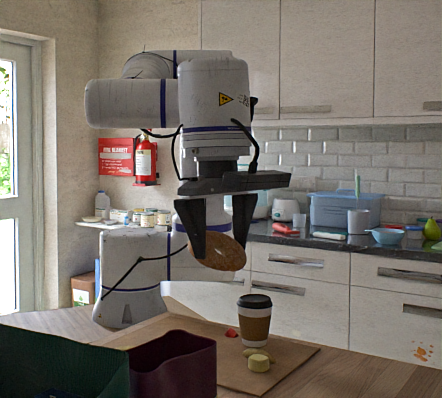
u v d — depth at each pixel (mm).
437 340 1968
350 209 2390
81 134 3474
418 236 2278
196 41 3161
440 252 1954
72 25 3388
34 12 3152
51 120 3324
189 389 579
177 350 649
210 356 595
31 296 3392
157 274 1465
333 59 2400
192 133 780
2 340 575
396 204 2581
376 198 2459
